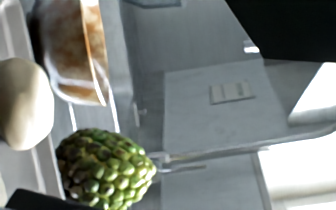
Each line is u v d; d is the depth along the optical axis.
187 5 2.551
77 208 0.054
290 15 0.069
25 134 0.719
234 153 1.757
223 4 2.551
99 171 0.919
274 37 0.073
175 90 2.423
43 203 0.056
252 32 0.074
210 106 2.236
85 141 0.938
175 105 2.291
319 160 1.898
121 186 0.931
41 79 0.731
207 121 2.127
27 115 0.713
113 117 1.649
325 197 1.895
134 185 0.939
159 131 2.063
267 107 2.155
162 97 2.323
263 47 0.075
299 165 1.902
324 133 1.748
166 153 1.762
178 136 2.056
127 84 2.097
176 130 2.100
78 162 0.930
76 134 0.949
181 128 2.108
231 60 2.602
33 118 0.716
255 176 1.754
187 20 2.565
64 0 0.886
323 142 1.886
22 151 0.806
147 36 2.578
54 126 1.002
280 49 0.074
